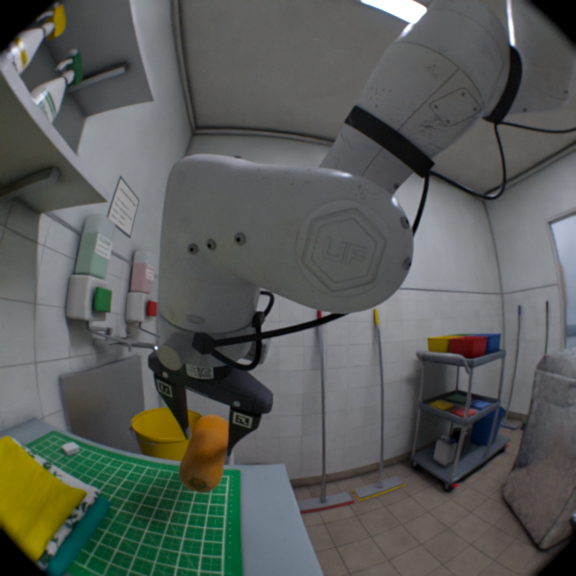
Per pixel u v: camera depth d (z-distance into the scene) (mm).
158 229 1121
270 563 117
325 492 997
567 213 889
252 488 266
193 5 386
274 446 1189
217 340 120
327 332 1361
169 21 411
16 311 235
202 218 101
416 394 1426
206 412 1148
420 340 1491
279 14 536
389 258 85
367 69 880
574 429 250
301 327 124
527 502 293
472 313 1658
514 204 1545
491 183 1704
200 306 121
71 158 193
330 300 100
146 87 330
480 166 1513
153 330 1110
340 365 1346
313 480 1187
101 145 467
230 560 114
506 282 1757
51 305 365
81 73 162
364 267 87
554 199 1011
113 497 156
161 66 599
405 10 377
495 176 1568
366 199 83
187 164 97
